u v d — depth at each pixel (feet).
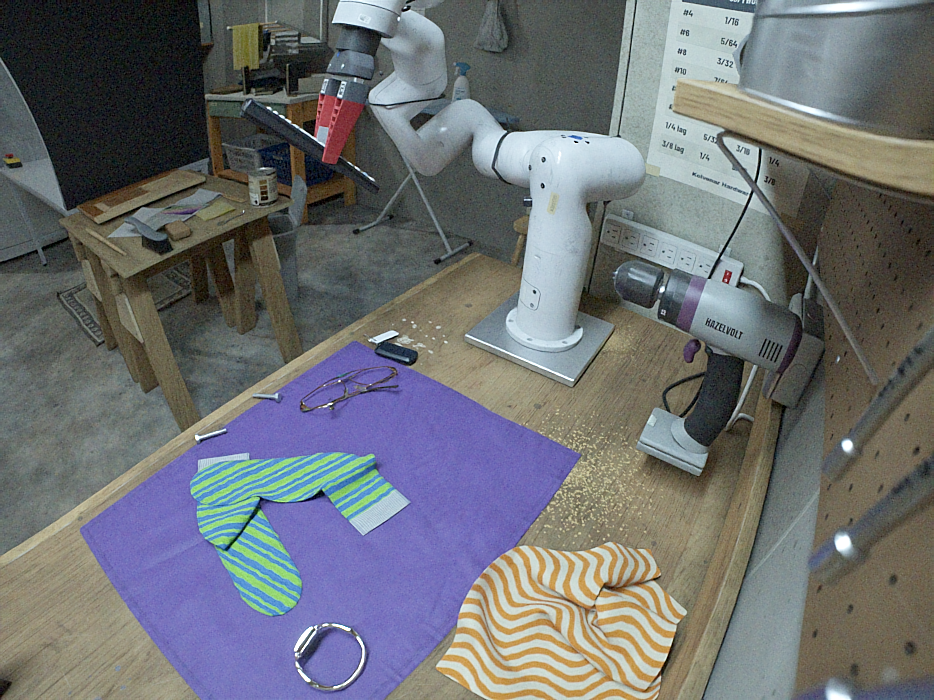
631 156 2.146
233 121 13.699
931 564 0.417
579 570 1.544
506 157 2.395
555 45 7.602
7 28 4.606
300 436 2.046
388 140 10.752
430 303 2.942
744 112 0.624
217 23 12.040
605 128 7.920
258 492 1.760
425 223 11.310
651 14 2.176
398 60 2.239
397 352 2.486
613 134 2.697
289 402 2.203
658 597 1.528
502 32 7.795
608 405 2.326
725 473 1.998
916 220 0.798
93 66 5.298
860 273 1.084
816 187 2.113
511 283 3.194
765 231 2.414
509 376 2.455
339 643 1.361
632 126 2.598
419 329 2.725
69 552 1.439
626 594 1.543
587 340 2.657
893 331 0.735
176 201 5.906
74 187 5.764
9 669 1.148
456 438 2.103
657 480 1.966
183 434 1.991
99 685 1.129
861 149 0.544
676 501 1.877
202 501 1.711
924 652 0.387
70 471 5.036
